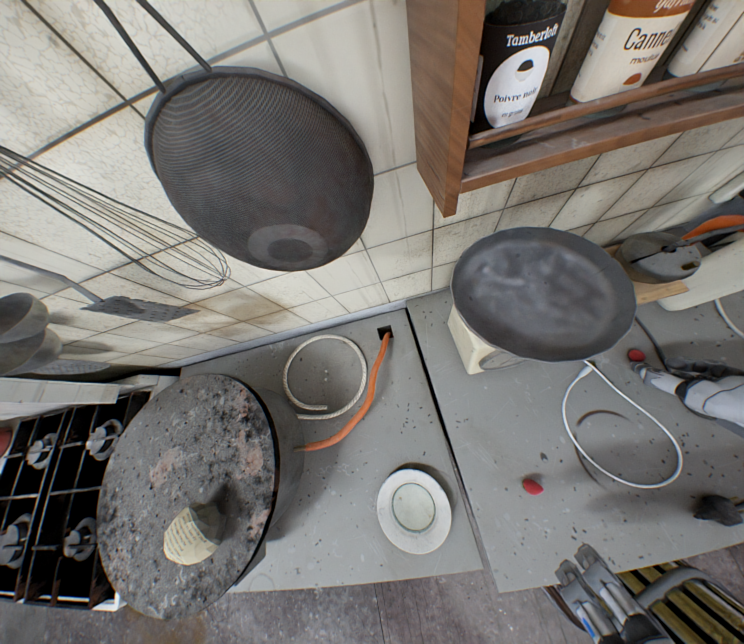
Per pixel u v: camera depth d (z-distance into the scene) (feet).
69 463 1.701
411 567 1.166
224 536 0.958
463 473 1.177
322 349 1.853
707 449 0.991
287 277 1.098
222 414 1.217
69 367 1.167
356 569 1.210
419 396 1.540
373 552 1.229
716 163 0.926
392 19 0.388
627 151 0.782
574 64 0.503
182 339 1.512
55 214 0.568
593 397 1.192
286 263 0.620
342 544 1.274
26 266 0.542
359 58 0.431
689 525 0.899
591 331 0.757
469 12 0.248
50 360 0.903
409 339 1.730
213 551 0.866
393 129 0.573
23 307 0.723
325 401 1.664
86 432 1.839
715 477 0.943
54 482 1.586
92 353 1.413
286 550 1.315
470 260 0.960
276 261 0.598
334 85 0.464
